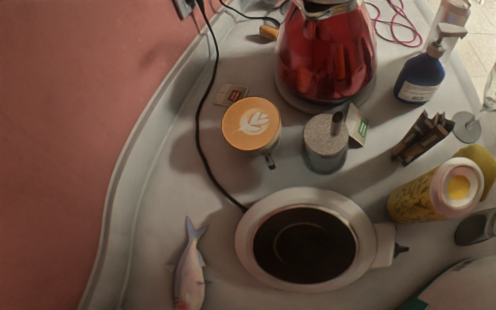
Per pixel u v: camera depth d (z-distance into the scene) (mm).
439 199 94
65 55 107
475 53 1523
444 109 302
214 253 114
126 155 170
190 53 359
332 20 253
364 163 245
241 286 64
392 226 137
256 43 472
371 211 184
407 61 304
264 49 455
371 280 82
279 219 143
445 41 342
